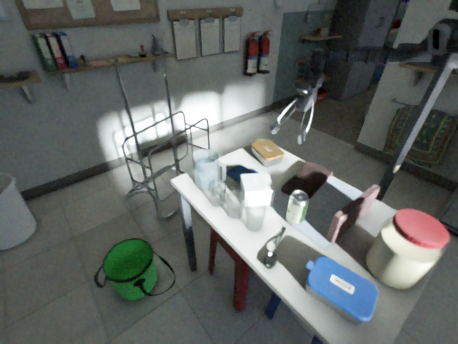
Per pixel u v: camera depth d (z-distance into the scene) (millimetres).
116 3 1740
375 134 2418
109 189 2104
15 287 1409
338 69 3634
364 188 2126
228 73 2693
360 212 847
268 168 1150
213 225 882
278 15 2758
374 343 580
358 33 3250
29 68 1616
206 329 1238
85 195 2041
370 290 628
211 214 913
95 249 1617
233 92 2872
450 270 1504
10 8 1437
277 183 1061
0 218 1484
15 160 1808
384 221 888
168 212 1888
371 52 954
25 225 1641
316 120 3238
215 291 1394
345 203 959
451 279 1457
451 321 1271
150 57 1883
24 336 1210
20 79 1448
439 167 2102
